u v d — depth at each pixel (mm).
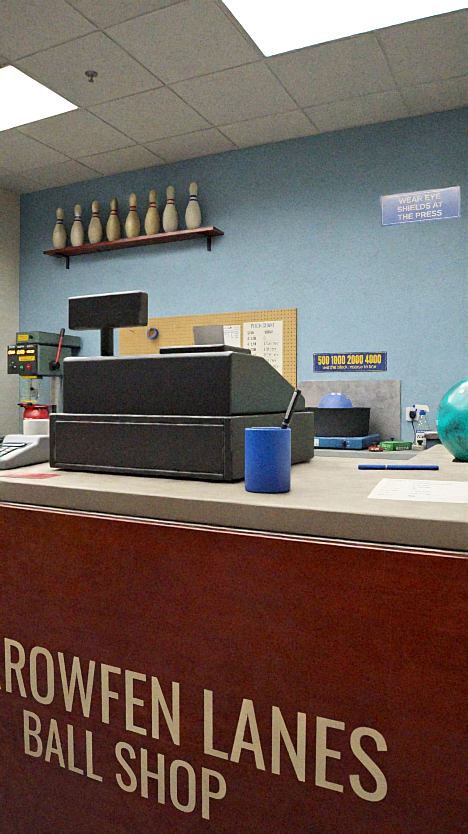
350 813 664
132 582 793
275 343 4183
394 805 641
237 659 725
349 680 663
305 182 4088
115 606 806
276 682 703
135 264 4720
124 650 800
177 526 761
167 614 769
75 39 2942
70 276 5016
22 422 4503
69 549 840
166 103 3624
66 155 4429
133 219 4572
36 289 5188
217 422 897
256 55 3098
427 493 790
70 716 846
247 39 2951
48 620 860
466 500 738
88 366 1030
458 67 3173
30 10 2697
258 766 714
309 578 683
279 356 4171
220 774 737
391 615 642
